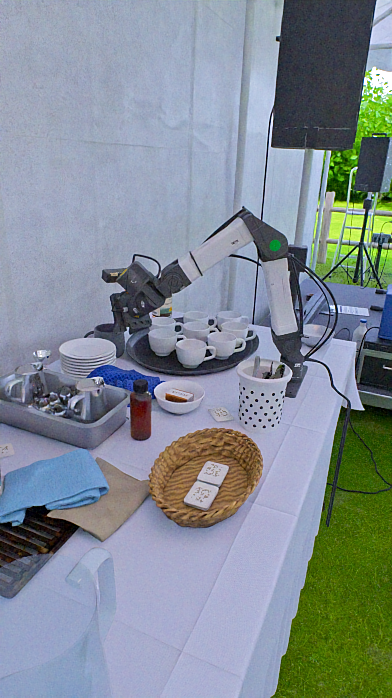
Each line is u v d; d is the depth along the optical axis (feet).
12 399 3.279
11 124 3.869
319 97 5.071
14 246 4.158
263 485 2.782
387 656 4.401
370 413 8.728
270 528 2.457
